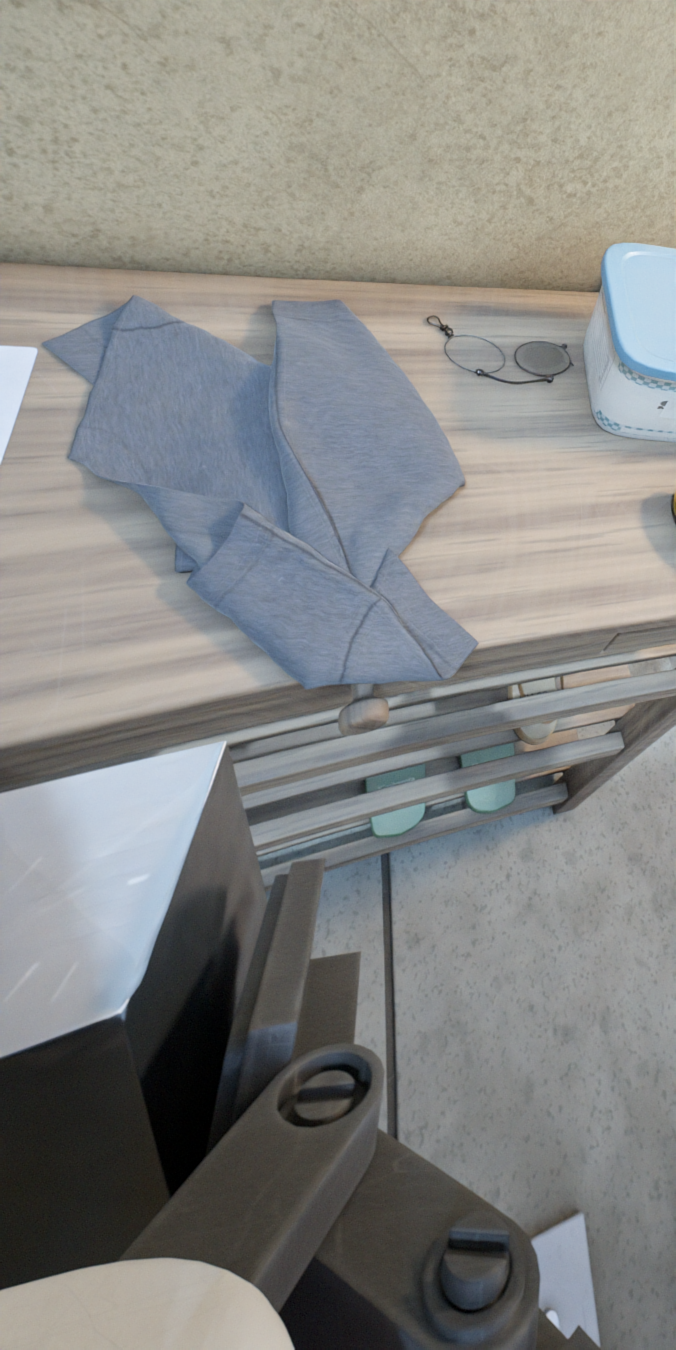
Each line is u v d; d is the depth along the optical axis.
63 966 0.105
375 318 0.643
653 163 0.658
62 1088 0.102
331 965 0.125
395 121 0.568
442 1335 0.081
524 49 0.549
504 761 0.933
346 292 0.650
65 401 0.525
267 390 0.553
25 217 0.566
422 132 0.580
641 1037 1.105
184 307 0.594
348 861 1.039
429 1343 0.080
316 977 0.123
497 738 0.945
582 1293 0.969
